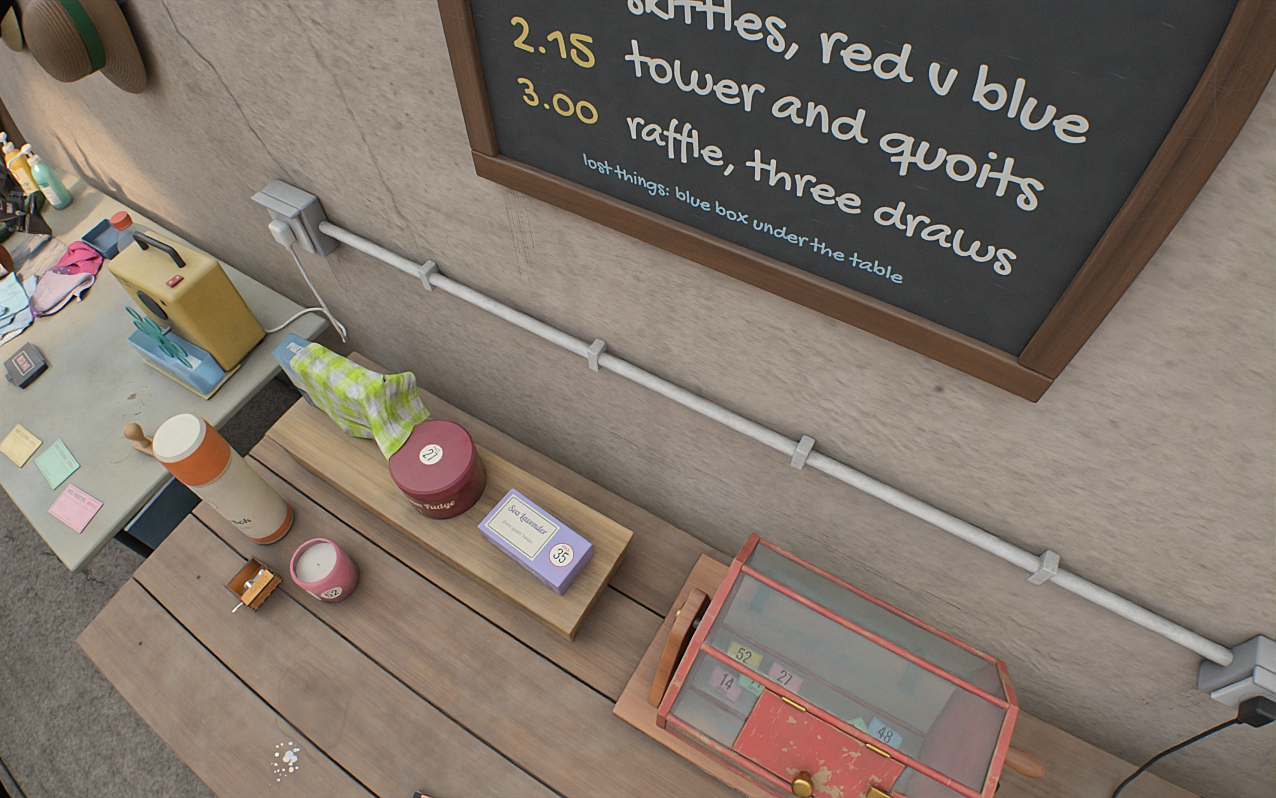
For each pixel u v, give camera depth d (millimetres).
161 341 1145
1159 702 805
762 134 509
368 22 660
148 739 1480
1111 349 490
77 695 1527
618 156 607
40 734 1453
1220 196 365
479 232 849
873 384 669
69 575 1723
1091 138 379
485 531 891
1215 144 330
